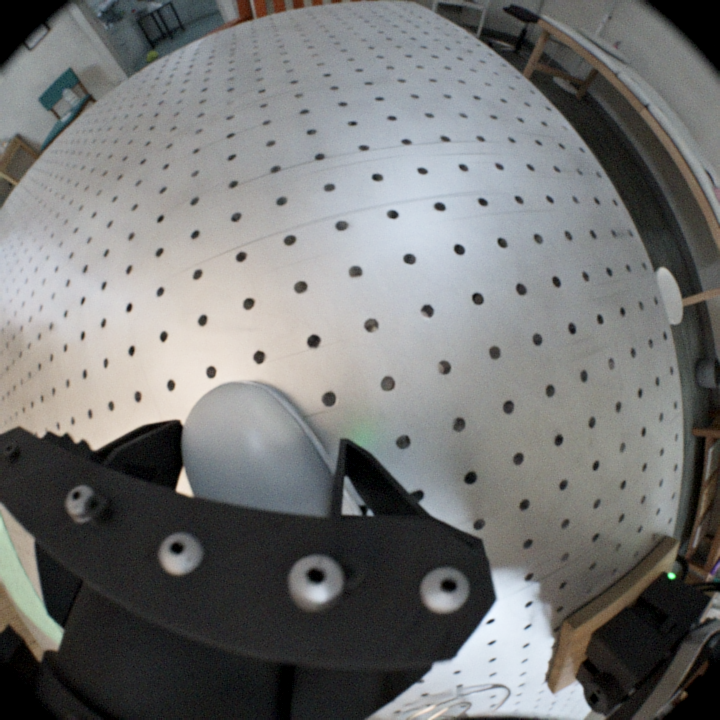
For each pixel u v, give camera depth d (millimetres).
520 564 110
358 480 99
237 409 94
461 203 124
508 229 122
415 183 125
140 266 126
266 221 125
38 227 137
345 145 128
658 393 113
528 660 101
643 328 117
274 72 137
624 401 114
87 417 120
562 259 121
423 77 133
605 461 112
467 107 130
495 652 104
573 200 127
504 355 118
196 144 132
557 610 107
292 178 127
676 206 802
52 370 123
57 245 132
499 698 96
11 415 123
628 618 73
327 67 136
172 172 131
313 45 141
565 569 108
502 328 119
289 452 93
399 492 77
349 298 121
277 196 126
